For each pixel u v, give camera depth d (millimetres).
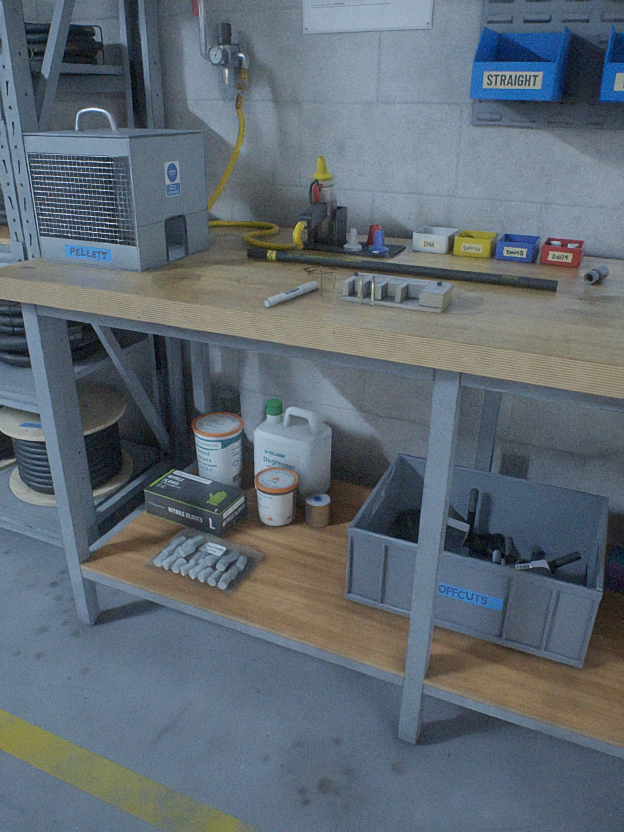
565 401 956
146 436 2271
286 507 1704
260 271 1292
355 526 1400
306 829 1208
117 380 2223
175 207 1334
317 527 1722
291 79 1601
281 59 1591
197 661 1572
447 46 1437
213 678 1526
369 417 1886
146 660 1572
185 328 1179
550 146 1433
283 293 1097
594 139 1394
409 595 1400
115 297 1149
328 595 1492
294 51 1571
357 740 1381
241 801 1256
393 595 1417
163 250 1325
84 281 1211
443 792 1277
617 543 1732
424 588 1190
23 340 1695
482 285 1217
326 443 1809
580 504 1528
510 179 1492
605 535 1369
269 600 1475
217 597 1481
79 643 1617
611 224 1445
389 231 1652
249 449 2109
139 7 1599
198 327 1103
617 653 1340
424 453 1860
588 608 1239
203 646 1616
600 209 1442
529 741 1381
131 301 1139
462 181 1536
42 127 1418
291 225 1752
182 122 1760
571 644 1285
